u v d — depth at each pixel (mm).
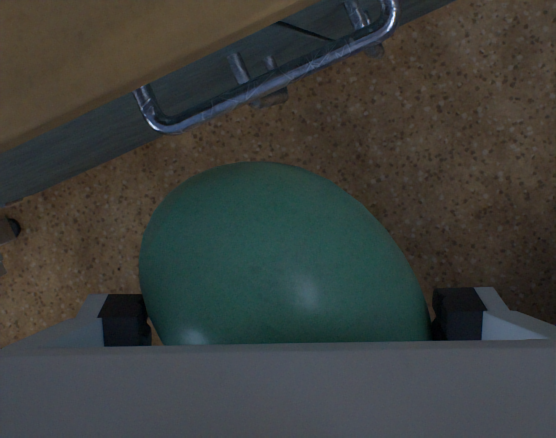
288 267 169
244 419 125
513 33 1097
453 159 1141
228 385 135
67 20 292
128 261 1254
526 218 1138
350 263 175
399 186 1161
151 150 1216
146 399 131
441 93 1128
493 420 124
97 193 1243
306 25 542
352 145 1162
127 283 1261
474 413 126
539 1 1085
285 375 138
